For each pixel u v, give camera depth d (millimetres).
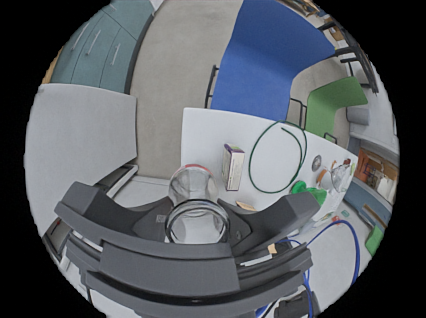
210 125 242
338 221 95
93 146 408
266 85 449
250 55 355
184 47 661
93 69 243
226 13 463
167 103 854
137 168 1022
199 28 570
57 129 129
